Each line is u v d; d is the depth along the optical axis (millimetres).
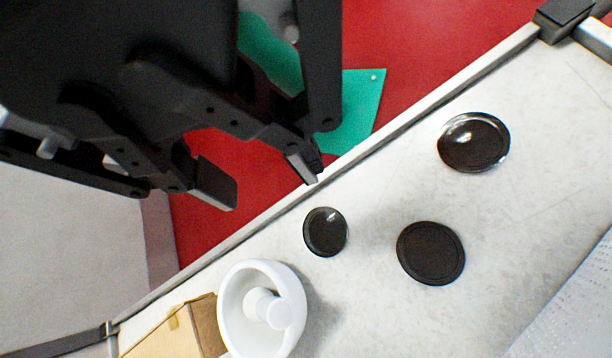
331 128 95
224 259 325
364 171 246
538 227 169
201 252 1531
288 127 96
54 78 64
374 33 1175
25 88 64
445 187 205
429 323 192
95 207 1403
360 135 1097
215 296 279
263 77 99
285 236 281
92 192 1434
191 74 66
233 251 320
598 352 87
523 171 179
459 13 981
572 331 106
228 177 155
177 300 361
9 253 1018
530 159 179
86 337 1062
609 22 728
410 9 1099
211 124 79
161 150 99
